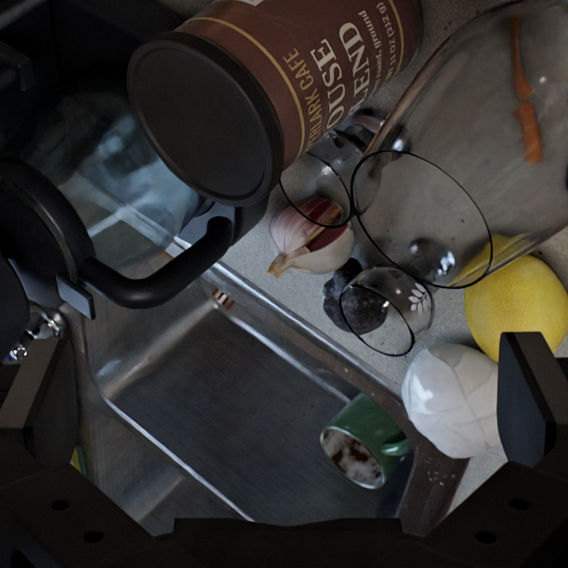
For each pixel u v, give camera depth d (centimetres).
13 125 85.4
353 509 123.1
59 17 82.9
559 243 67.5
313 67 59.3
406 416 89.4
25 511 15.0
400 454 112.8
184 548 13.7
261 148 58.3
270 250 89.6
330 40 60.1
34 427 18.5
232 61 56.8
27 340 124.5
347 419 116.5
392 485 124.7
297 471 126.0
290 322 93.0
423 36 65.5
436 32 64.6
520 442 19.7
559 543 14.3
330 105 60.7
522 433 19.5
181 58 58.6
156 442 128.7
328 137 68.4
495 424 75.4
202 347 136.0
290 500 123.9
